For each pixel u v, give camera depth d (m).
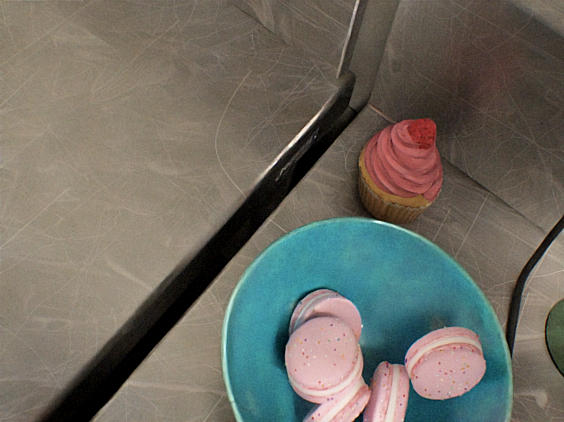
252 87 0.644
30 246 0.538
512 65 0.544
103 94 0.616
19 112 0.595
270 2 0.659
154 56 0.645
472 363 0.446
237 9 0.687
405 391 0.458
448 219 0.606
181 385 0.504
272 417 0.464
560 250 0.607
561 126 0.547
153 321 0.556
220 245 0.594
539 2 0.517
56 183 0.568
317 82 0.658
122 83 0.625
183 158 0.596
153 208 0.569
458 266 0.484
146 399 0.496
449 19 0.555
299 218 0.584
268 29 0.680
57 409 0.489
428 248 0.491
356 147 0.628
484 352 0.472
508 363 0.455
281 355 0.495
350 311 0.490
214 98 0.631
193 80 0.638
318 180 0.605
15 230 0.543
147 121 0.609
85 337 0.511
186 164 0.594
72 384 0.494
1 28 0.634
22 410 0.480
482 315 0.477
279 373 0.492
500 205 0.621
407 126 0.559
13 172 0.567
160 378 0.504
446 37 0.566
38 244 0.540
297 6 0.642
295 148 0.626
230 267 0.554
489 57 0.552
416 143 0.549
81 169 0.577
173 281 0.547
